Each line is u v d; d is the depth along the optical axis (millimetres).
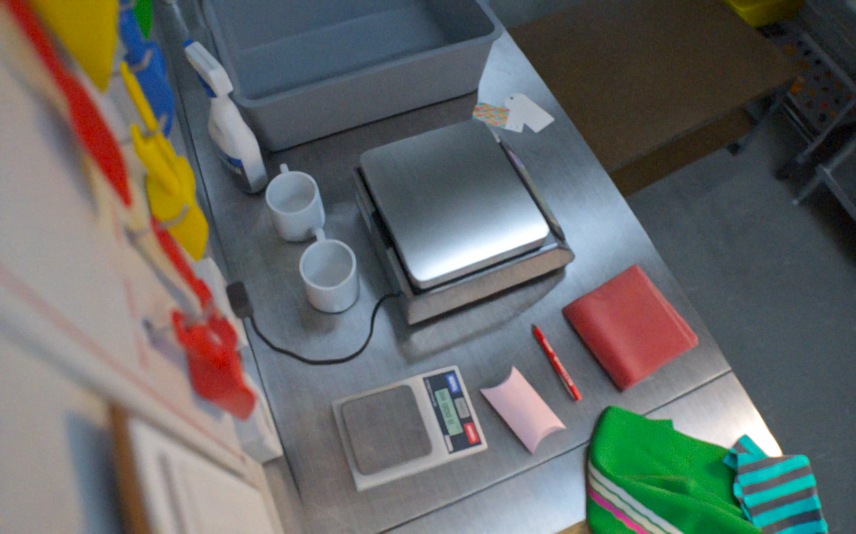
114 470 277
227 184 1030
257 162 962
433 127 1098
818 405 1782
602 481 783
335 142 1077
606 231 1005
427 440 798
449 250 820
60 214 294
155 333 388
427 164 885
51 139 314
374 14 1229
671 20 1944
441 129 917
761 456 810
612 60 1837
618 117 1725
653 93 1777
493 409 861
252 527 420
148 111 542
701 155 2028
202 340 410
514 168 934
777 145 2276
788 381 1819
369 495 801
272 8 1124
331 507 792
